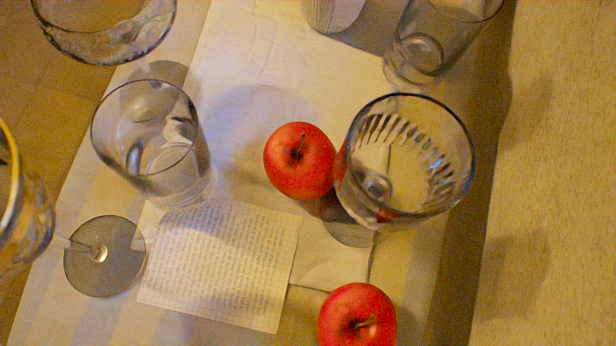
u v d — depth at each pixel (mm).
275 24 457
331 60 448
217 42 447
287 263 380
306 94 435
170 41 446
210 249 379
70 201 390
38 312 359
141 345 355
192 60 437
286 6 465
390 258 393
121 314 361
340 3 399
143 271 373
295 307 373
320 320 332
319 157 354
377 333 318
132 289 368
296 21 460
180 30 451
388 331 321
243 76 435
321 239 390
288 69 441
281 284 374
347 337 320
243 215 389
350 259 387
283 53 447
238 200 395
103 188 394
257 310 370
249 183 401
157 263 374
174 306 366
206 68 435
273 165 356
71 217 385
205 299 369
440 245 407
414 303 384
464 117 452
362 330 325
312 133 361
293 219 393
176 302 367
